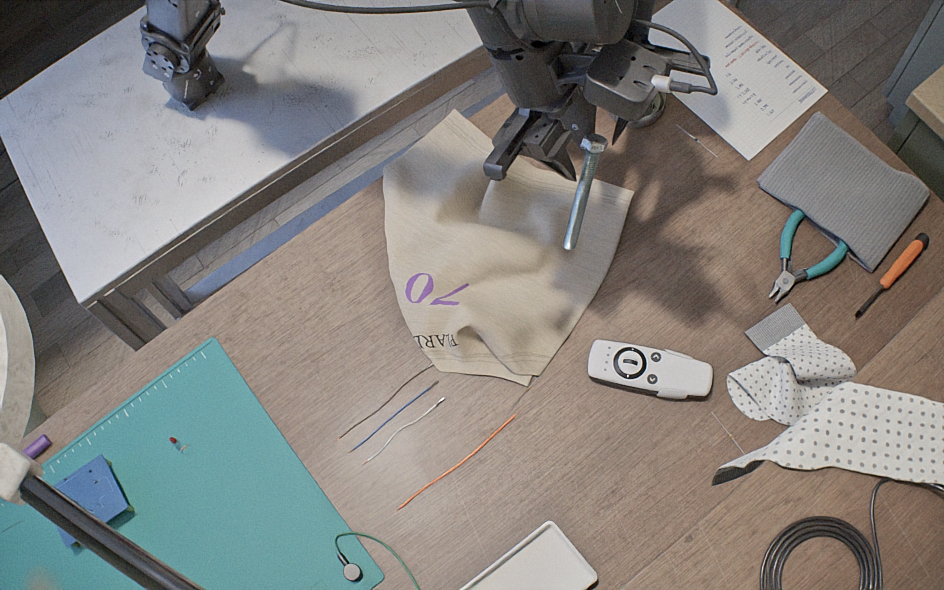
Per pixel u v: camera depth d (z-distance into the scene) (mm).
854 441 532
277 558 776
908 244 880
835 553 508
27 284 1727
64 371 1652
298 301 873
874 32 1920
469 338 839
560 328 846
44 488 320
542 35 568
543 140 639
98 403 837
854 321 850
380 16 969
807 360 804
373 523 789
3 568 771
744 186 909
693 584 506
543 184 912
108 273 857
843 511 518
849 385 547
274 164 898
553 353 843
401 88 929
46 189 898
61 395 1633
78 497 777
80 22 1996
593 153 706
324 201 1620
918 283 863
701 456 804
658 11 999
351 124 917
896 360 554
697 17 995
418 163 925
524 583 763
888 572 502
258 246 1589
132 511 791
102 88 947
